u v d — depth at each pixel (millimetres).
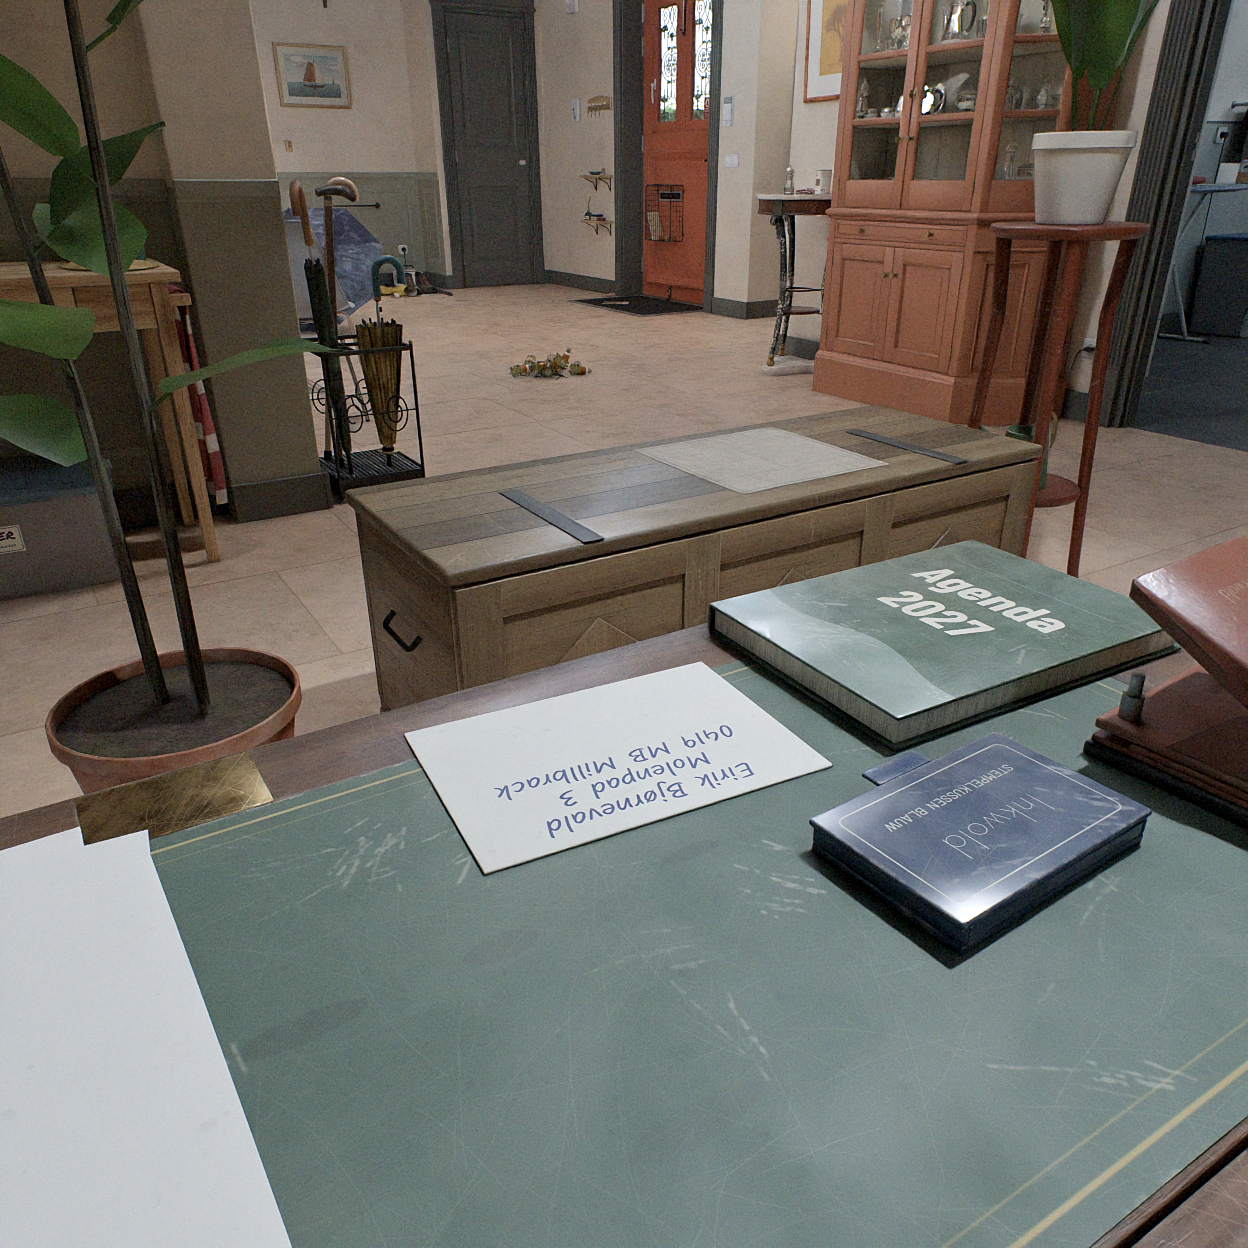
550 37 8609
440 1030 302
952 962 327
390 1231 246
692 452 1917
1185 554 2797
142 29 2528
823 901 354
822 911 349
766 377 5211
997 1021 304
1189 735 421
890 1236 244
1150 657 526
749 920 345
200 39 2596
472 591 1383
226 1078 287
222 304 2843
